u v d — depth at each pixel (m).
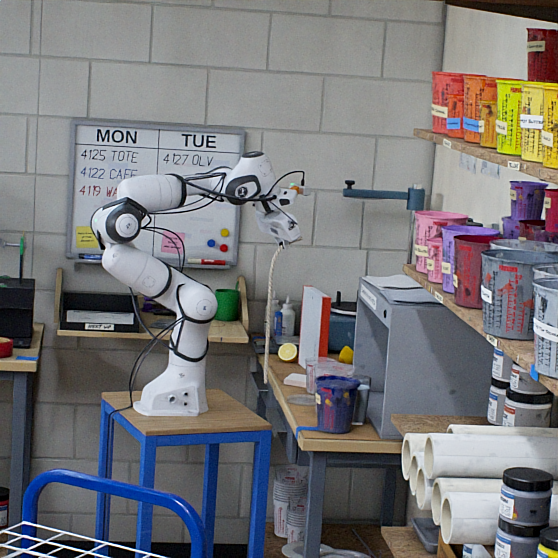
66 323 4.699
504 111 2.916
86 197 5.072
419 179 5.215
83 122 5.019
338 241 5.217
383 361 4.385
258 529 4.313
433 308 3.885
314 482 3.924
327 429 3.935
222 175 4.340
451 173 4.950
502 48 4.388
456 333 3.886
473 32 4.741
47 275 5.107
